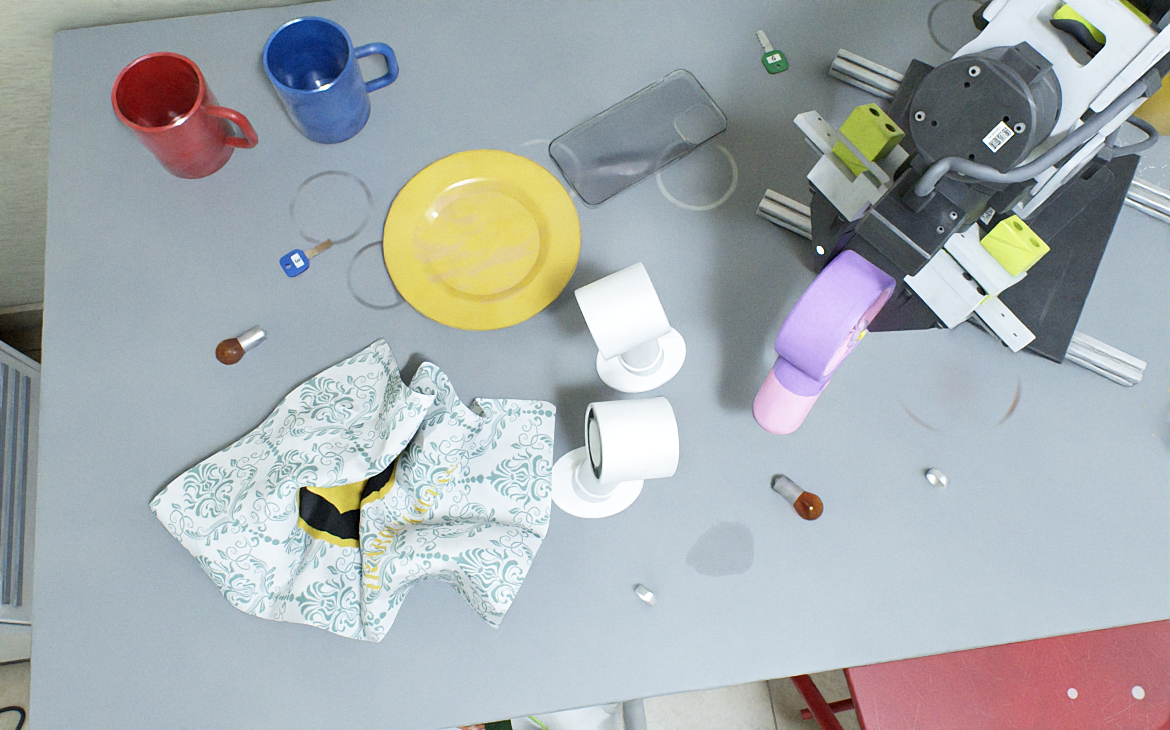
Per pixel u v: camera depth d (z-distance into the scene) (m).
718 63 1.010
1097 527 0.863
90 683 0.813
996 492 0.871
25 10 0.988
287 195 0.957
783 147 0.979
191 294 0.923
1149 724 1.069
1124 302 0.930
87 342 0.907
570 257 0.922
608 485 0.806
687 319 0.920
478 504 0.858
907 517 0.864
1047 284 0.906
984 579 0.847
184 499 0.822
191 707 0.808
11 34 1.018
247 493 0.802
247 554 0.806
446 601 0.837
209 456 0.874
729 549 0.853
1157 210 0.952
